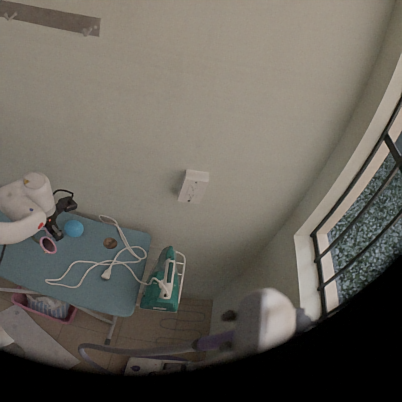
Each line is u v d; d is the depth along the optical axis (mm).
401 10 571
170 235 1045
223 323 953
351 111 728
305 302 537
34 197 643
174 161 896
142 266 835
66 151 972
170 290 652
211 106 806
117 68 823
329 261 669
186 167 896
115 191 997
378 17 630
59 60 852
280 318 209
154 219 1020
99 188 1008
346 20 655
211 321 1103
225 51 748
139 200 992
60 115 920
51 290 694
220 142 841
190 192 878
